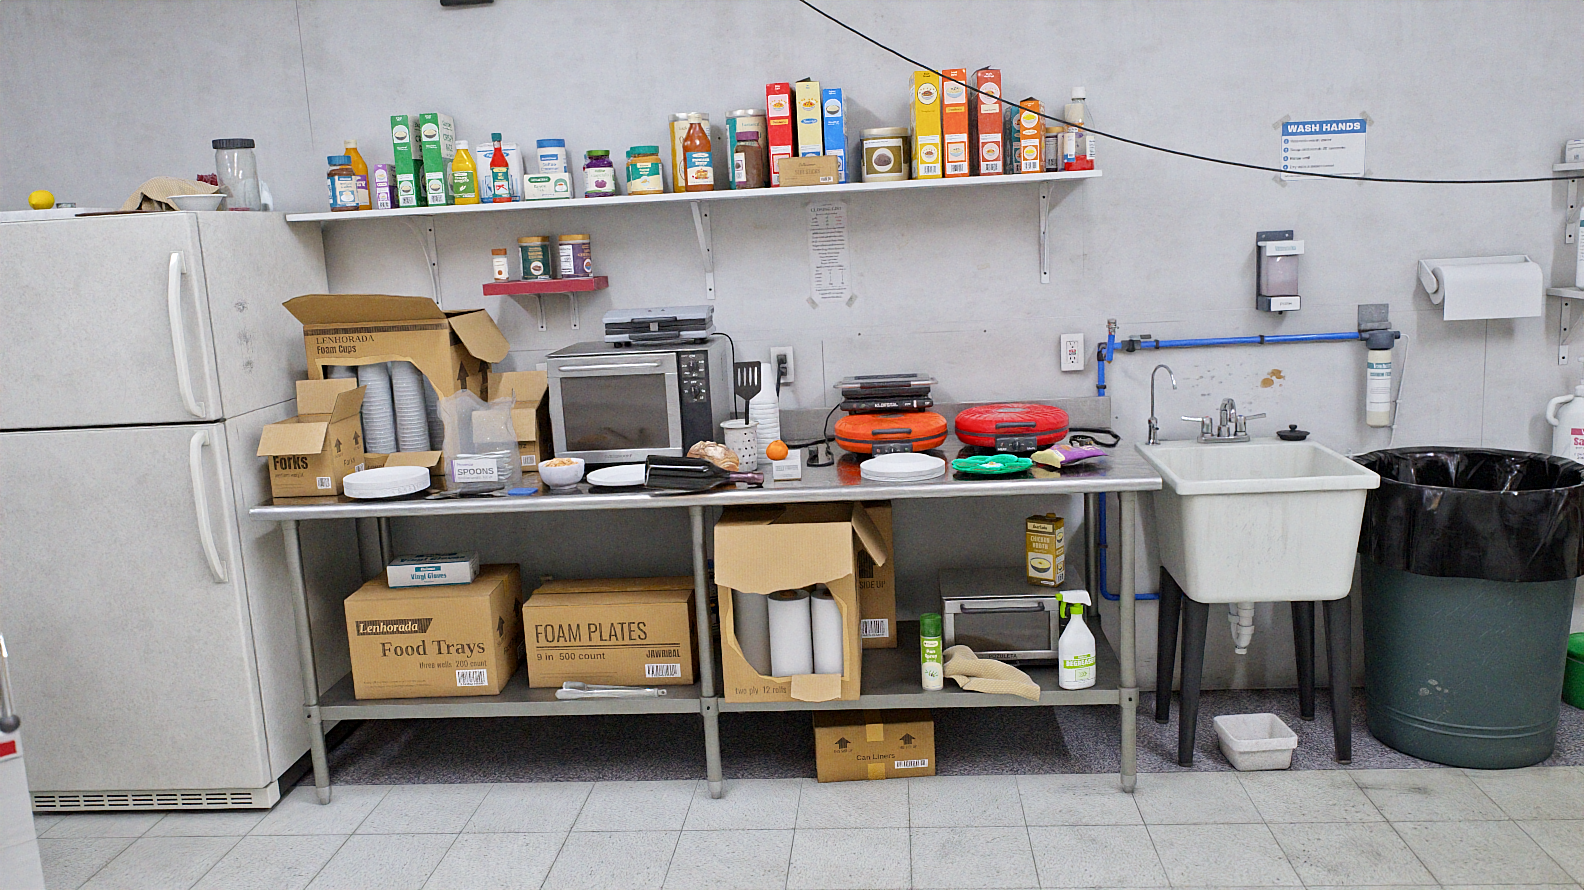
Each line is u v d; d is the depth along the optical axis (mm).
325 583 3918
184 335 3281
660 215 3947
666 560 4147
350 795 3638
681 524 4122
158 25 3960
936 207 3879
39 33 3994
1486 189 3748
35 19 3987
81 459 3364
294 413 3759
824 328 3970
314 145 3991
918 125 3558
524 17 3871
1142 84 3769
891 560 3715
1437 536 3278
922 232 3895
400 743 3997
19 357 3326
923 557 4080
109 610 3436
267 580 3561
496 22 3880
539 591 3666
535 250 3866
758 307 3975
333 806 3573
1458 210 3764
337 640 3986
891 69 3816
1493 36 3671
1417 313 3826
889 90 3827
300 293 3826
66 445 3360
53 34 3991
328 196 4016
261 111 3984
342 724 4020
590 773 3701
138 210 3304
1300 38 3712
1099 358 3896
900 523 4065
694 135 3641
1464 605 3334
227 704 3460
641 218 3953
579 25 3863
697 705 3444
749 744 3847
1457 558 3285
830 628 3351
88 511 3389
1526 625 3316
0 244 3274
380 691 3559
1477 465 3748
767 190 3613
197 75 3979
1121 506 3258
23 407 3350
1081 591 3345
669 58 3860
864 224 3904
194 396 3308
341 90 3953
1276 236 3810
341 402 3471
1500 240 3771
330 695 3616
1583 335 3801
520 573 4194
